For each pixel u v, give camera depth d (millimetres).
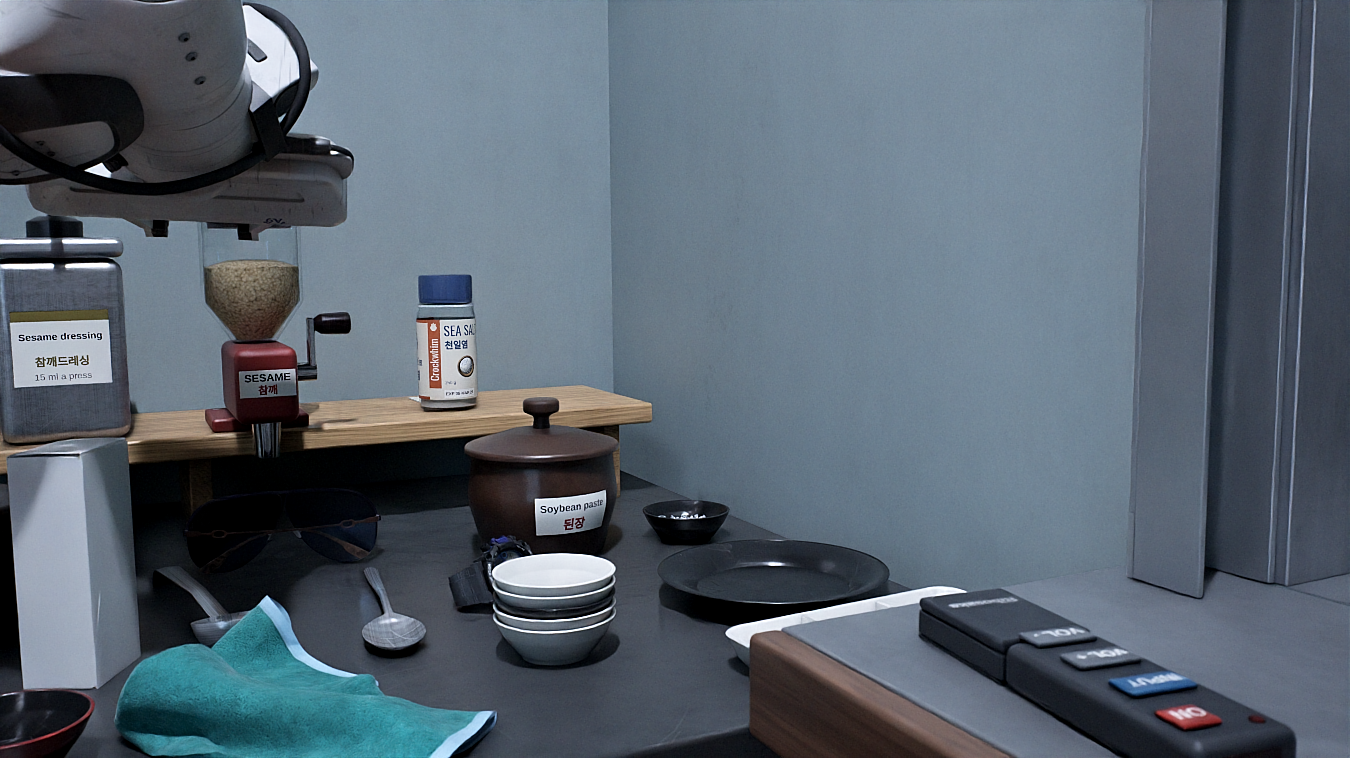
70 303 925
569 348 1337
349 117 1203
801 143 975
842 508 951
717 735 591
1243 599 574
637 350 1299
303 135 764
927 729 422
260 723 559
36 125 564
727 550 885
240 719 558
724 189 1099
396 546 972
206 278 977
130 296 1126
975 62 779
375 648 720
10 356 909
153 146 655
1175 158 570
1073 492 721
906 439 870
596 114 1325
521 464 892
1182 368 574
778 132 1007
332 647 723
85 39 557
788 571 861
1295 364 581
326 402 1179
